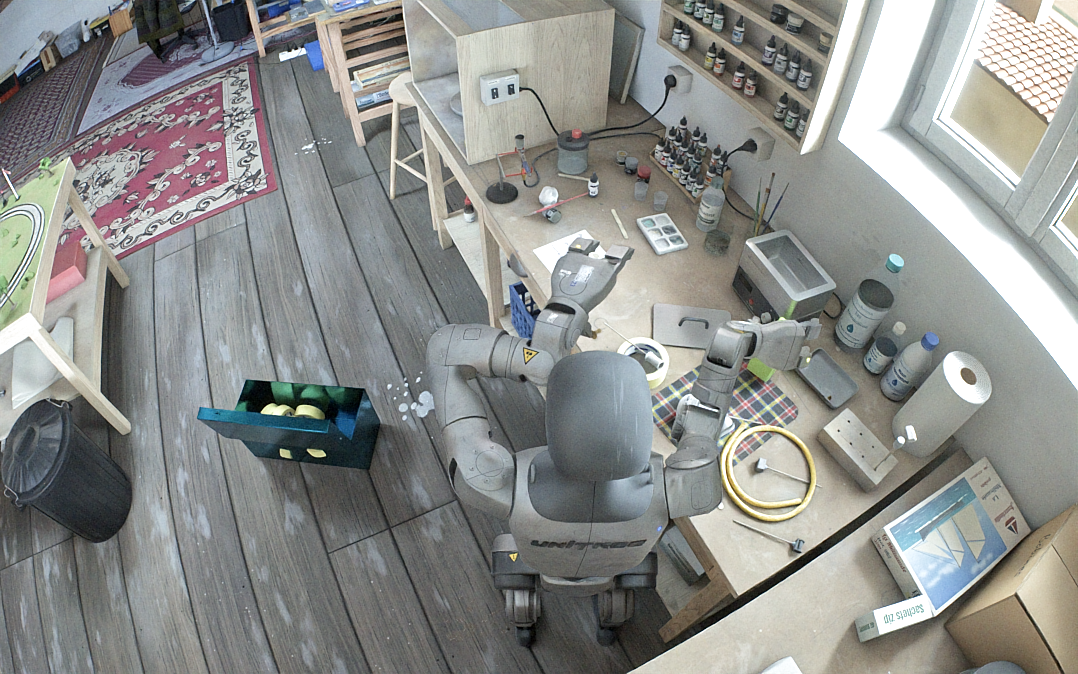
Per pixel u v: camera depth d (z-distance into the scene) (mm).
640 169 1531
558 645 1637
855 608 943
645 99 1768
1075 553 749
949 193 1079
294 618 1632
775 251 1291
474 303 2346
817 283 1211
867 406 1184
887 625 852
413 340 2237
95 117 3440
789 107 1234
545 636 1651
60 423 1440
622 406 565
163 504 1804
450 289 2385
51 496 1379
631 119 1747
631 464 569
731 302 1332
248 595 1658
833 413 1172
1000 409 998
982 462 1042
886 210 1113
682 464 744
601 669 1599
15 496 1296
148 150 3052
